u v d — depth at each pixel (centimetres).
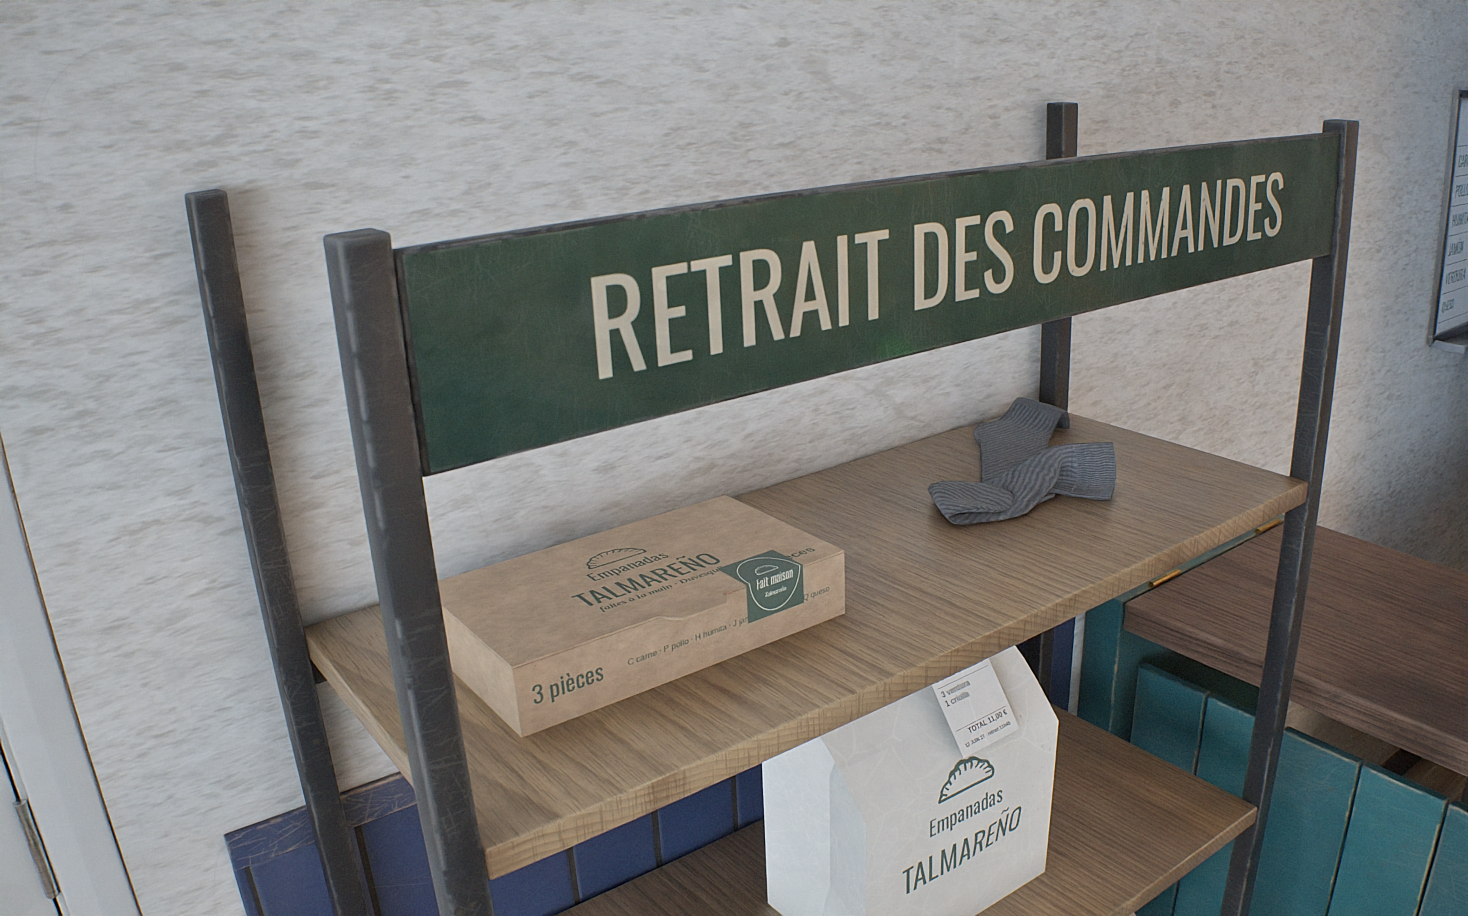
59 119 72.2
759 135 105.2
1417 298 193.8
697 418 109.4
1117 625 150.4
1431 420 210.3
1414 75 175.1
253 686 90.6
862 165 113.1
